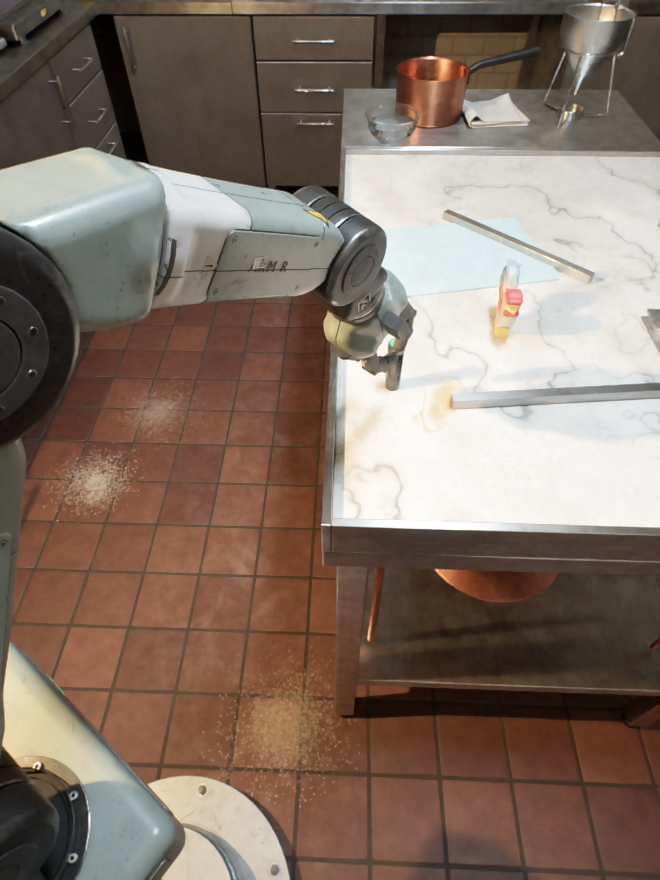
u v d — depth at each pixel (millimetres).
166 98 2495
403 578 1283
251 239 329
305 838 1199
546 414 785
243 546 1657
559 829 1205
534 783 1261
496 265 1020
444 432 765
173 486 1800
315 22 2263
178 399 2053
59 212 233
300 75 2407
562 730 1330
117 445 1913
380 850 1184
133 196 254
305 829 1209
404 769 1280
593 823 1212
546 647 1179
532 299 958
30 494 1784
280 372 2142
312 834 1203
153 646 1467
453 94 1350
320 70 2390
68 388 2095
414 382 829
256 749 1309
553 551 682
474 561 708
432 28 2793
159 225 269
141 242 264
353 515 680
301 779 1270
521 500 692
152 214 263
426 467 727
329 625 1500
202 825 1176
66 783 515
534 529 652
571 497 694
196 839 1084
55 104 1969
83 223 239
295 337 2276
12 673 579
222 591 1565
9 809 383
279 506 1747
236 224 314
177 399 2053
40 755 530
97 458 1876
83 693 1393
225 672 1423
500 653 1172
